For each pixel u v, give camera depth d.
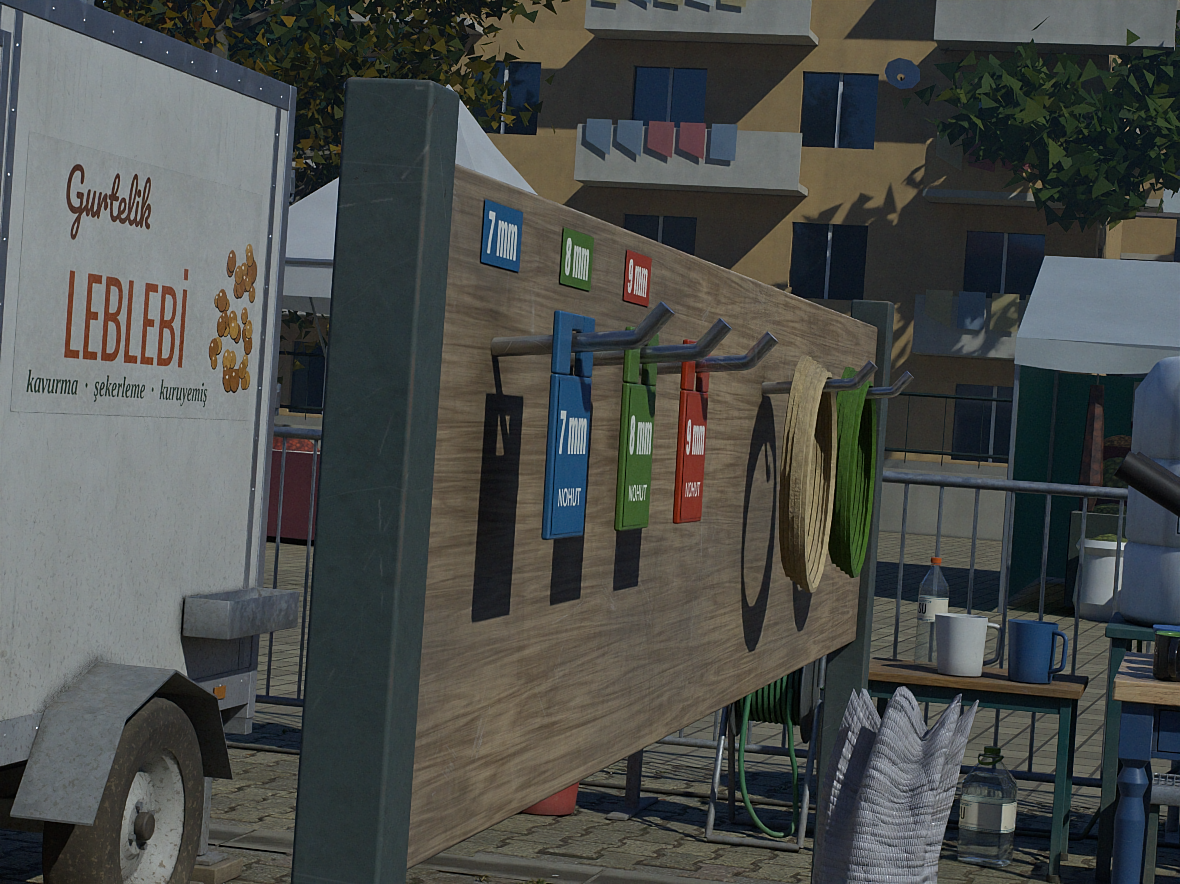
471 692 0.909
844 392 1.585
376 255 0.795
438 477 0.851
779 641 1.570
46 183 5.014
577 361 0.906
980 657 7.180
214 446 5.956
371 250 0.795
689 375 1.092
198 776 5.559
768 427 1.477
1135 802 4.950
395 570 0.793
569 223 0.997
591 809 7.795
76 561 5.270
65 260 5.120
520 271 0.933
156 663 5.713
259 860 6.571
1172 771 7.711
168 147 5.577
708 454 1.306
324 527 0.798
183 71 5.628
